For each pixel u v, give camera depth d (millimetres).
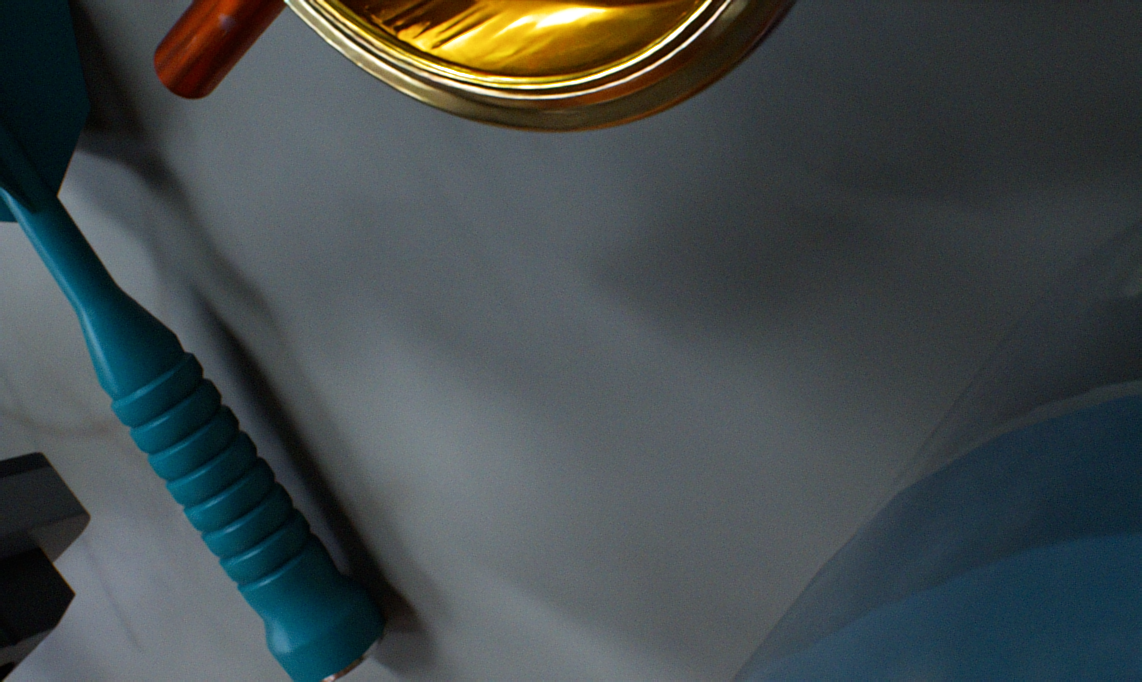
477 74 126
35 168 191
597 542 186
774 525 171
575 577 190
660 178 159
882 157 146
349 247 184
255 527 198
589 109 123
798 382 161
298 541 201
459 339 182
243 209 191
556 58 126
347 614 202
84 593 248
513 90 124
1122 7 128
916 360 153
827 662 89
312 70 175
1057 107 135
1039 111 136
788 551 172
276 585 200
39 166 192
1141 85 130
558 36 130
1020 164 139
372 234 182
